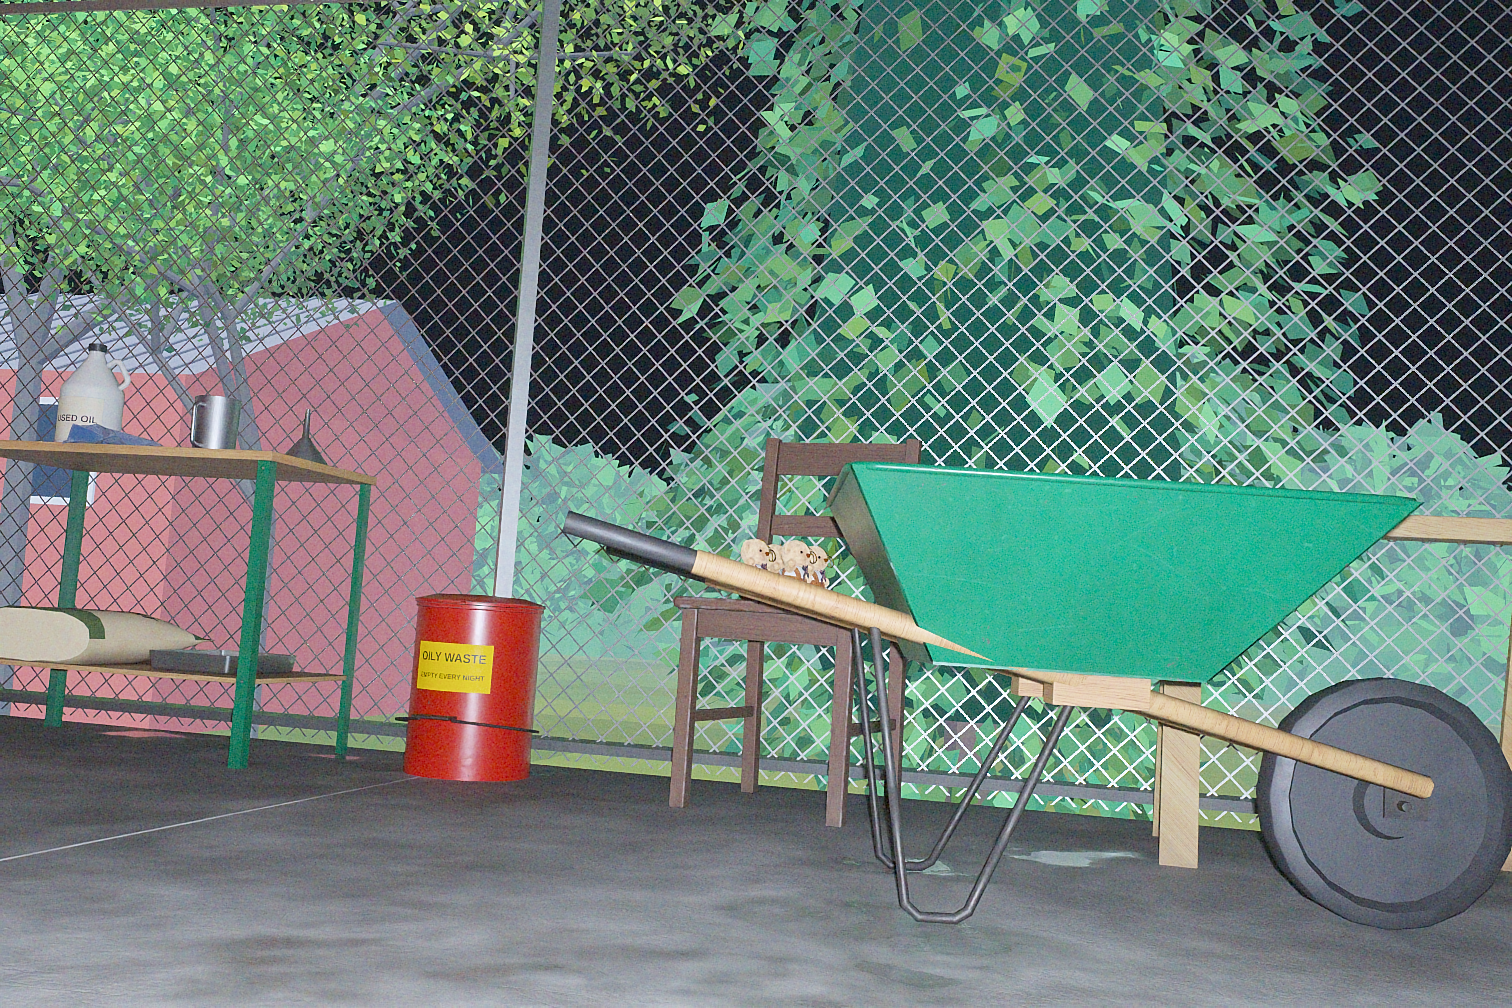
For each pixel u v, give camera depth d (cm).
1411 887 211.2
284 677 329.5
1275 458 327.2
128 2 407.1
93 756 315.3
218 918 166.3
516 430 366.9
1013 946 180.5
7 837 209.4
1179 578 192.0
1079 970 169.4
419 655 324.9
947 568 192.6
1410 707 213.7
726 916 187.2
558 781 327.3
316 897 181.8
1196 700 269.6
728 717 317.8
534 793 302.4
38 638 324.5
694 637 297.5
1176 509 188.5
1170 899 223.4
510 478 365.6
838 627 285.3
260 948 153.5
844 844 258.8
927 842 268.5
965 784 333.7
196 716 379.1
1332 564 190.5
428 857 216.3
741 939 173.9
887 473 188.0
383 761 344.5
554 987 145.6
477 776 317.7
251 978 141.2
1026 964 170.7
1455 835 211.9
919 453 326.3
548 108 375.3
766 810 300.1
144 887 180.8
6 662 326.2
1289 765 210.9
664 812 286.0
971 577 192.9
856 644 236.0
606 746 353.0
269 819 242.9
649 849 238.1
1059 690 198.8
